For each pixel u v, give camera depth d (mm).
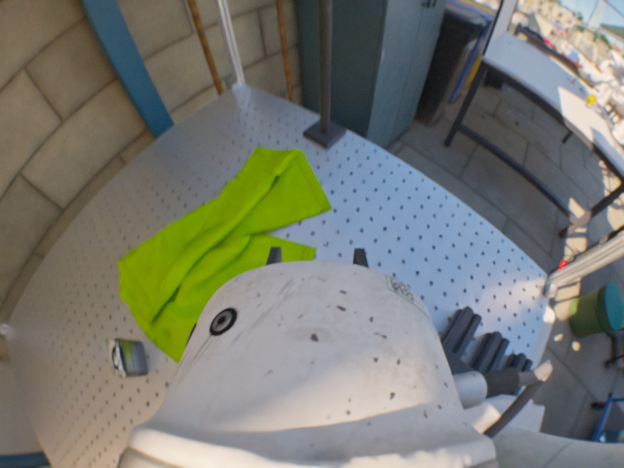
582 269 218
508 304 291
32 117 330
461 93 1957
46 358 256
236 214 354
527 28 1439
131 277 308
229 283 66
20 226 439
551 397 801
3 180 323
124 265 314
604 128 745
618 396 598
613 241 161
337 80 1000
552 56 1341
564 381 822
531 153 1606
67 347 272
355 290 55
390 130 1371
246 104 500
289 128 453
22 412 357
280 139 440
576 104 811
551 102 774
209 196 389
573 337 931
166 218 374
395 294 58
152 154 449
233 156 426
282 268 64
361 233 350
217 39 670
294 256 336
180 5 473
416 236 345
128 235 364
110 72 468
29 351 256
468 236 342
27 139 349
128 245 355
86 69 396
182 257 305
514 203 1371
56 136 436
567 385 804
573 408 718
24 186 405
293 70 1062
